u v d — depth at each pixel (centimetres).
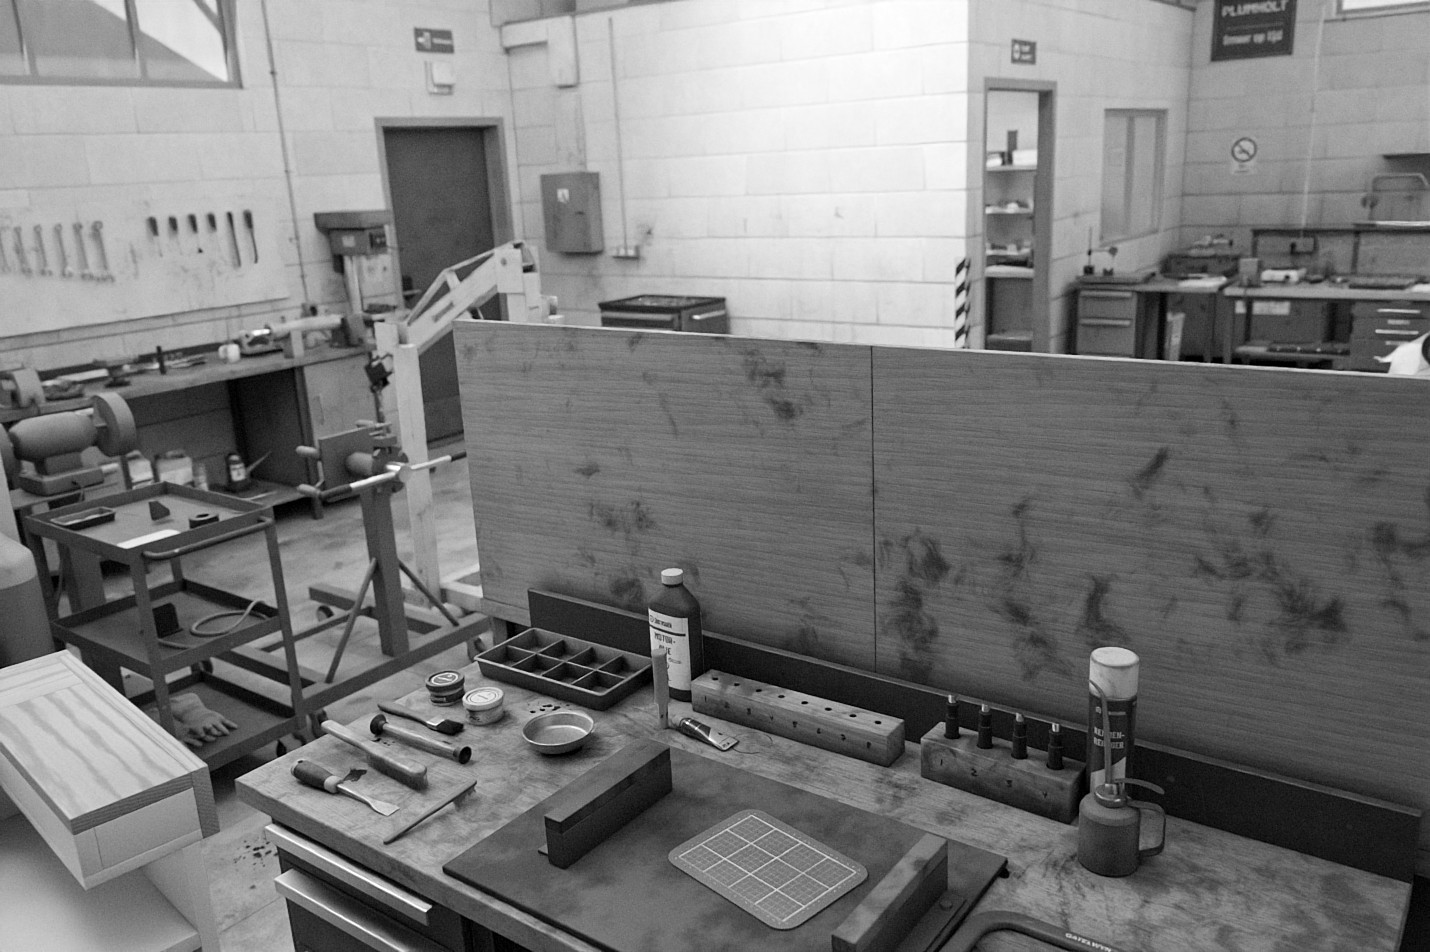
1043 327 733.2
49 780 158.3
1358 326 651.7
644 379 208.4
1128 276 722.6
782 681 201.2
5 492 343.9
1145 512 159.0
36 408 496.4
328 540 587.0
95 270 579.1
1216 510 153.2
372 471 368.7
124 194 588.1
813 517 193.3
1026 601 173.4
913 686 185.2
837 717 185.1
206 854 316.6
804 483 192.7
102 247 577.7
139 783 156.2
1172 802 163.0
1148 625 162.8
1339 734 150.9
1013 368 165.4
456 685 208.6
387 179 716.0
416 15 718.6
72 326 573.5
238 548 581.5
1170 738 165.0
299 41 656.8
